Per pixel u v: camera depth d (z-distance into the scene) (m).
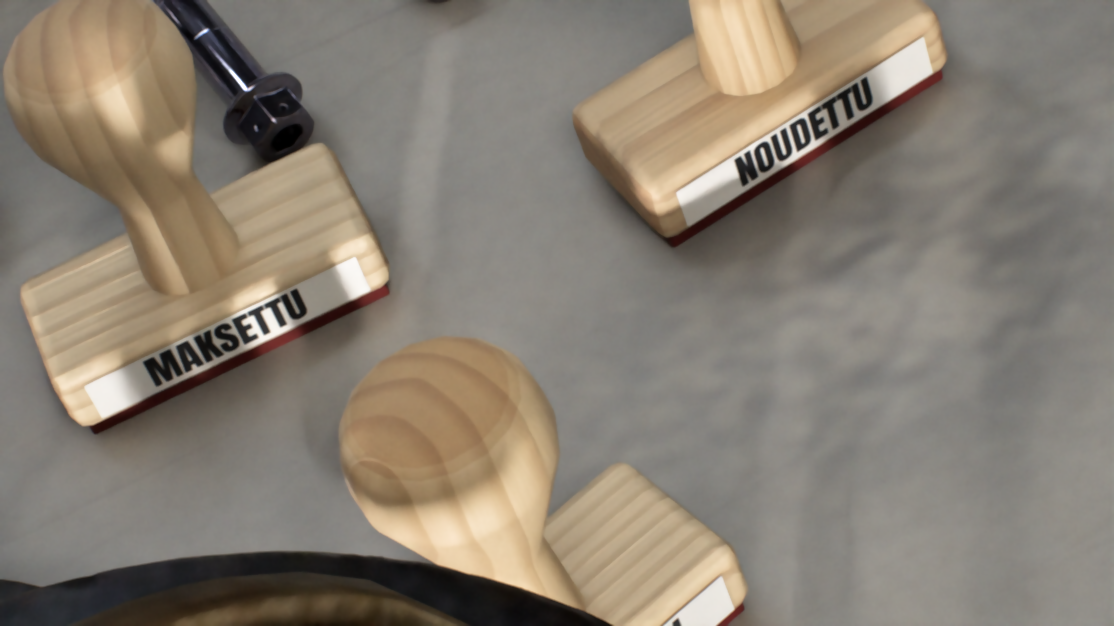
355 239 0.570
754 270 0.563
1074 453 0.519
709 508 0.531
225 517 0.558
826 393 0.541
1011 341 0.538
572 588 0.499
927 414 0.532
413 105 0.613
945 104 0.577
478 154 0.599
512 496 0.462
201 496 0.562
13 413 0.587
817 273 0.559
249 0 0.645
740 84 0.565
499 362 0.466
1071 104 0.569
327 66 0.626
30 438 0.582
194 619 0.275
